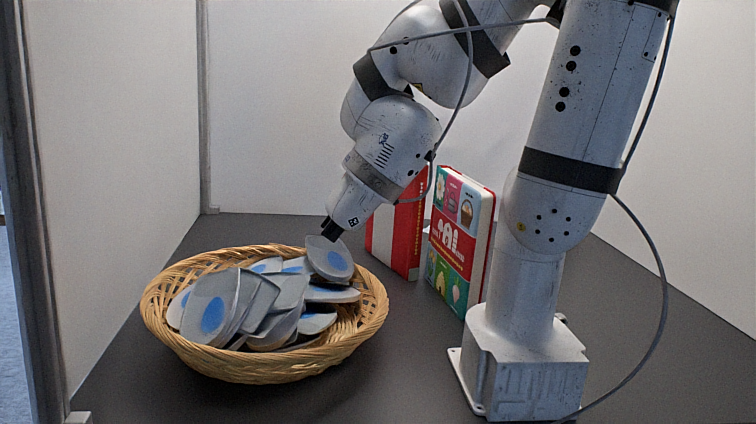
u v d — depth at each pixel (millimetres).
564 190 434
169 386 577
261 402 562
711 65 889
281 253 814
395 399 584
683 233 941
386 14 1110
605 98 409
